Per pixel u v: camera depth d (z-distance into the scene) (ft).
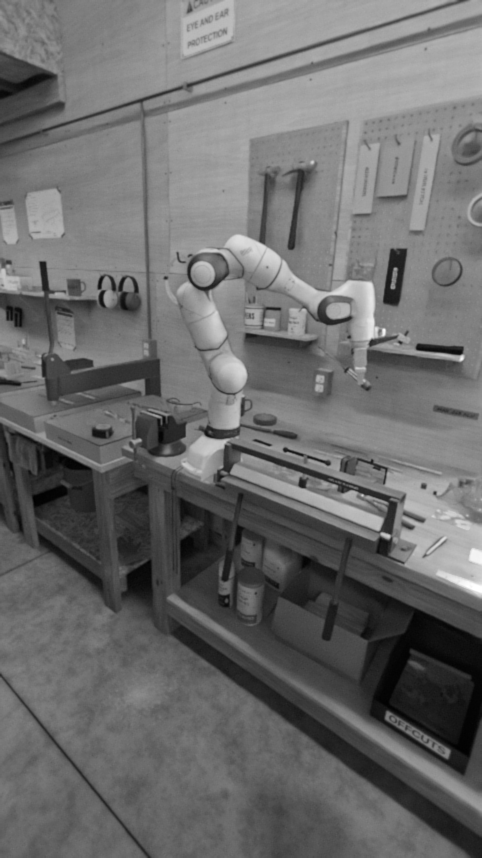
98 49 7.005
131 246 7.680
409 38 4.372
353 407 5.777
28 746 4.717
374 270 5.086
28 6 6.967
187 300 4.190
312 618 4.870
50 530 7.619
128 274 7.916
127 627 6.338
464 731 4.316
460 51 4.146
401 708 4.488
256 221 5.902
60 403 7.064
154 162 6.865
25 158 9.013
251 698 5.347
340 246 5.343
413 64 4.406
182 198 6.695
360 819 4.191
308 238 5.496
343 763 4.670
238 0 5.369
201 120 6.132
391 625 4.557
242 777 4.503
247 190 5.954
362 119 4.776
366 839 4.043
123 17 6.533
